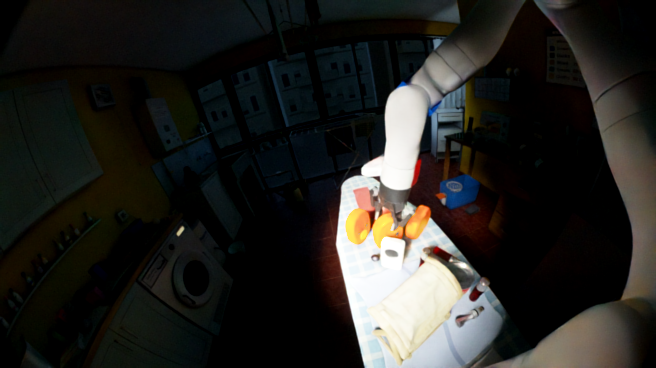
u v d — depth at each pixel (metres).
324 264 1.563
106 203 0.801
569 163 0.724
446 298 0.250
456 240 1.407
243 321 1.161
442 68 0.186
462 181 1.886
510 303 0.751
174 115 1.757
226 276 1.450
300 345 0.966
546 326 0.441
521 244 0.958
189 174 1.668
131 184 1.079
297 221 2.217
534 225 0.834
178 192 1.625
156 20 0.671
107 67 0.721
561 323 0.355
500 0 0.088
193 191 1.587
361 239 0.566
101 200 0.759
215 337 1.033
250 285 1.479
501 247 1.168
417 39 2.187
